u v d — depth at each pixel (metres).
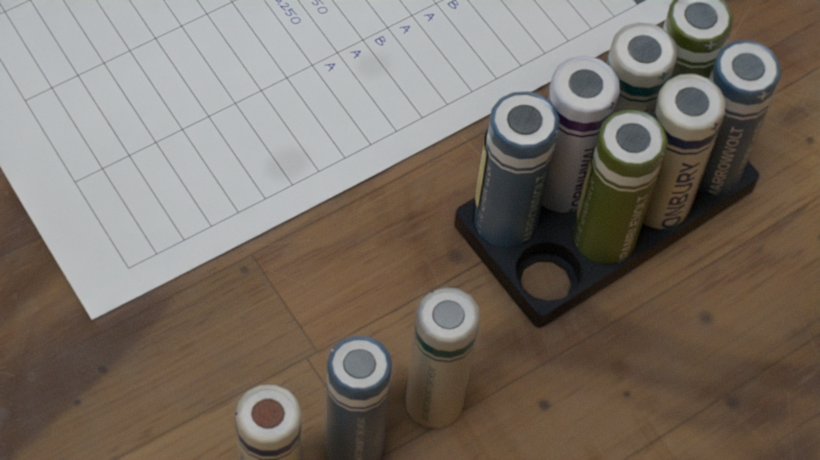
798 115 0.632
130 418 0.564
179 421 0.563
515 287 0.582
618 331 0.582
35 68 0.643
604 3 0.660
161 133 0.627
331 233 0.604
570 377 0.572
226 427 0.562
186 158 0.621
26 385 0.570
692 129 0.545
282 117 0.631
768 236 0.603
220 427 0.562
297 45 0.649
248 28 0.653
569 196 0.590
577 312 0.586
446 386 0.535
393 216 0.608
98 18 0.656
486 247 0.590
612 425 0.562
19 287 0.591
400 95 0.636
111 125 0.629
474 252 0.600
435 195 0.613
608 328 0.583
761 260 0.597
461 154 0.623
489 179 0.565
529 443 0.559
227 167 0.619
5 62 0.644
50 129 0.627
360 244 0.602
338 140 0.625
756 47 0.563
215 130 0.628
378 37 0.651
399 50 0.648
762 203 0.610
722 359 0.576
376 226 0.606
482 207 0.580
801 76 0.642
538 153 0.544
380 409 0.517
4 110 0.632
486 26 0.654
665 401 0.567
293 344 0.580
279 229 0.605
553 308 0.577
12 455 0.555
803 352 0.576
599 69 0.558
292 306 0.588
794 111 0.633
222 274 0.595
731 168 0.589
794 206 0.610
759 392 0.568
